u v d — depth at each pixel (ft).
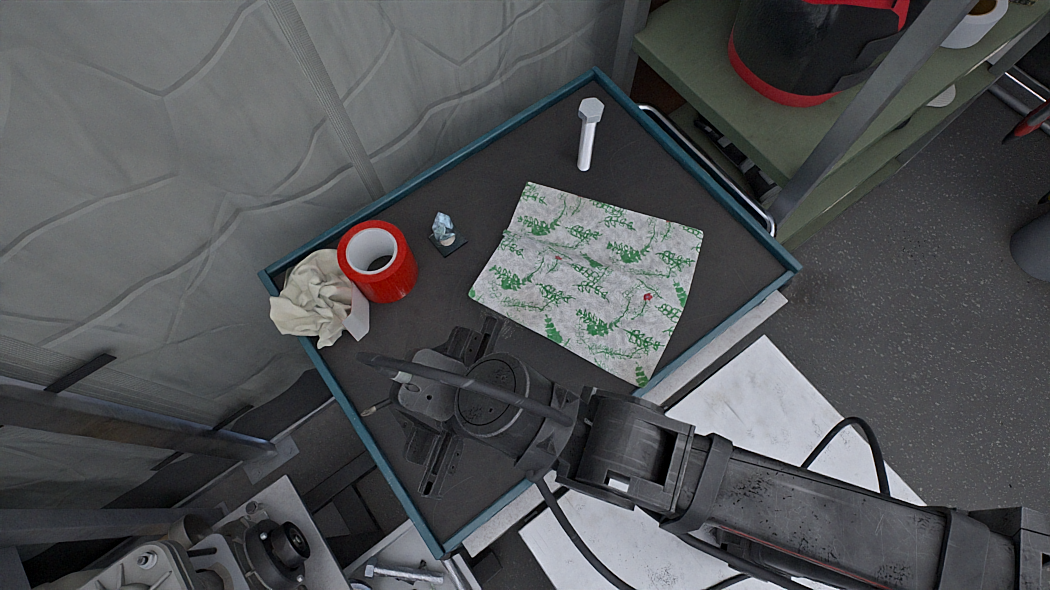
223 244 2.739
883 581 1.072
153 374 3.153
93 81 1.867
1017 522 1.066
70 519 3.182
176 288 2.749
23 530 2.869
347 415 2.288
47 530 3.010
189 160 2.336
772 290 2.516
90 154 1.994
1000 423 4.973
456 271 2.577
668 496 1.165
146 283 2.612
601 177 2.761
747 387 2.620
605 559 2.354
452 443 1.590
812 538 1.109
